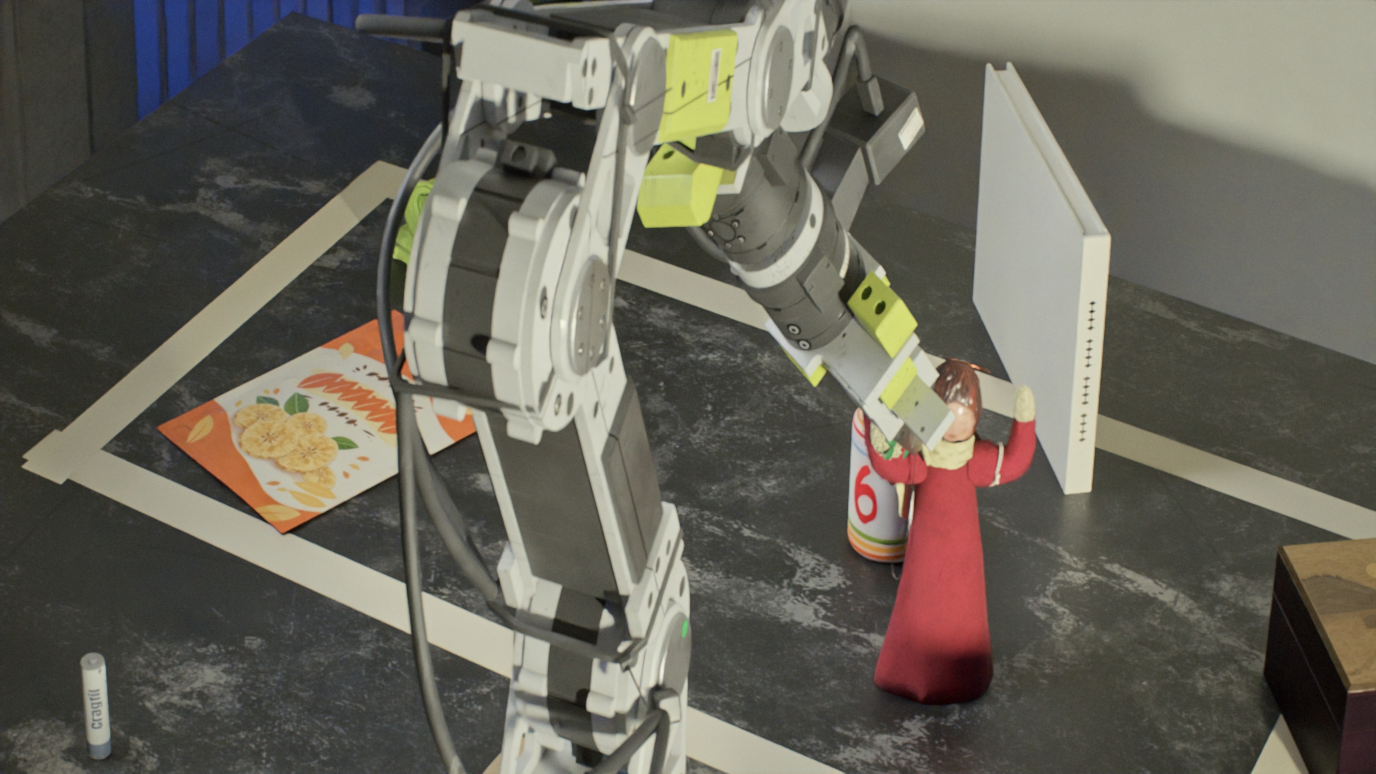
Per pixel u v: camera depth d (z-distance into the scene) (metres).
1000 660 1.722
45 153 3.191
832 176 1.557
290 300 2.038
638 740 1.366
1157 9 2.562
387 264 1.446
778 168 1.481
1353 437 1.930
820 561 1.800
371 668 1.700
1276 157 2.549
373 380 1.947
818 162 1.567
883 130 1.552
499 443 1.317
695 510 1.841
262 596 1.754
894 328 1.521
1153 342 2.023
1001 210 1.978
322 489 1.843
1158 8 2.561
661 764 1.360
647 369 1.976
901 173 2.754
